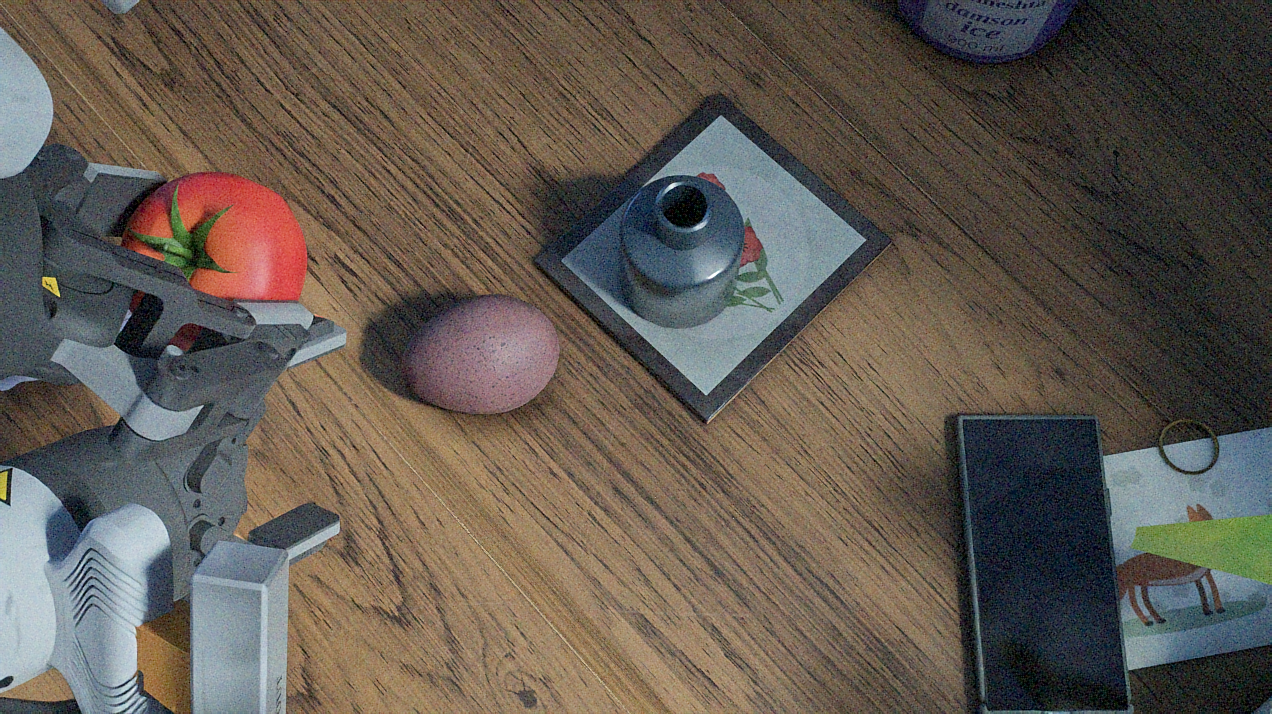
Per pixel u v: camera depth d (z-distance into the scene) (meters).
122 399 0.395
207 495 0.619
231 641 0.501
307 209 0.856
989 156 0.864
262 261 0.482
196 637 0.502
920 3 0.862
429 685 0.764
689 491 0.797
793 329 0.822
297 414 0.814
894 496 0.796
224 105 0.879
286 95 0.881
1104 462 0.800
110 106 0.879
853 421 0.810
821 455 0.804
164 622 0.528
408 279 0.840
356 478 0.801
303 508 0.719
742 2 0.900
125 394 0.394
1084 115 0.873
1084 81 0.880
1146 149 0.865
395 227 0.851
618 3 0.900
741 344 0.819
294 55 0.890
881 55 0.887
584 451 0.806
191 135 0.872
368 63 0.888
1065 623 0.762
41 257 0.377
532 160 0.865
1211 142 0.866
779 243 0.839
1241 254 0.842
